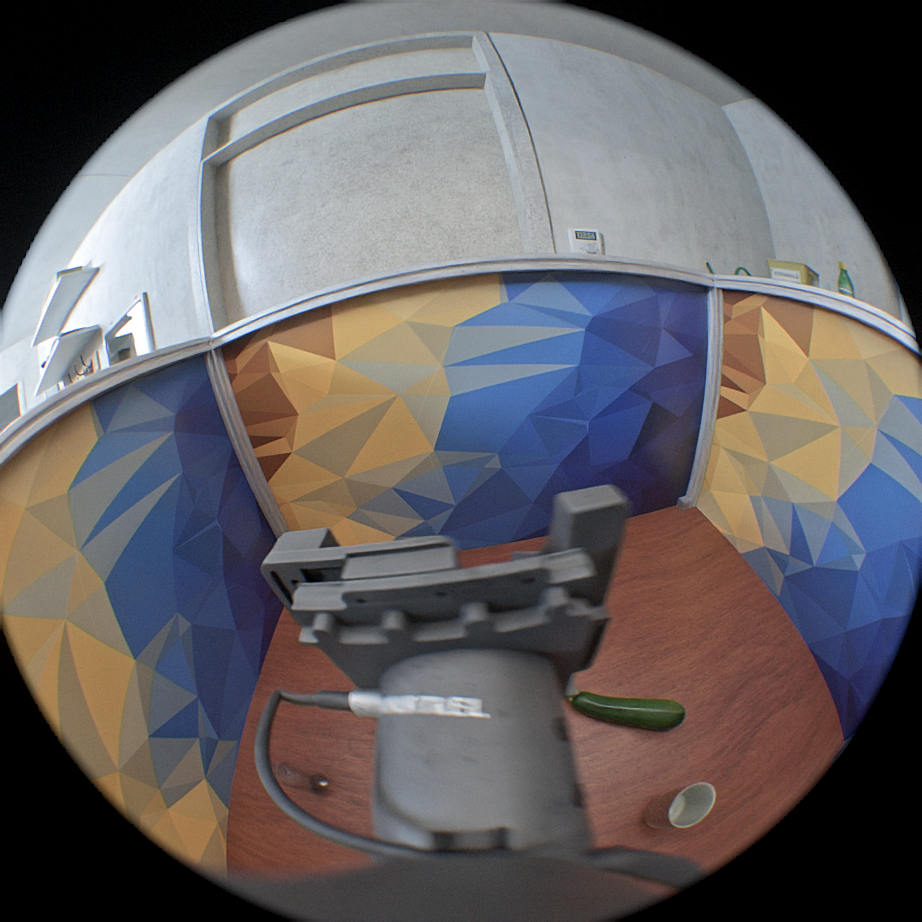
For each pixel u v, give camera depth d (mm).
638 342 511
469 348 515
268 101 289
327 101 330
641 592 516
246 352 482
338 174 534
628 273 437
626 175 471
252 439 568
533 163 481
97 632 138
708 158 344
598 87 277
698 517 649
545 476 645
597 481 659
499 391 555
